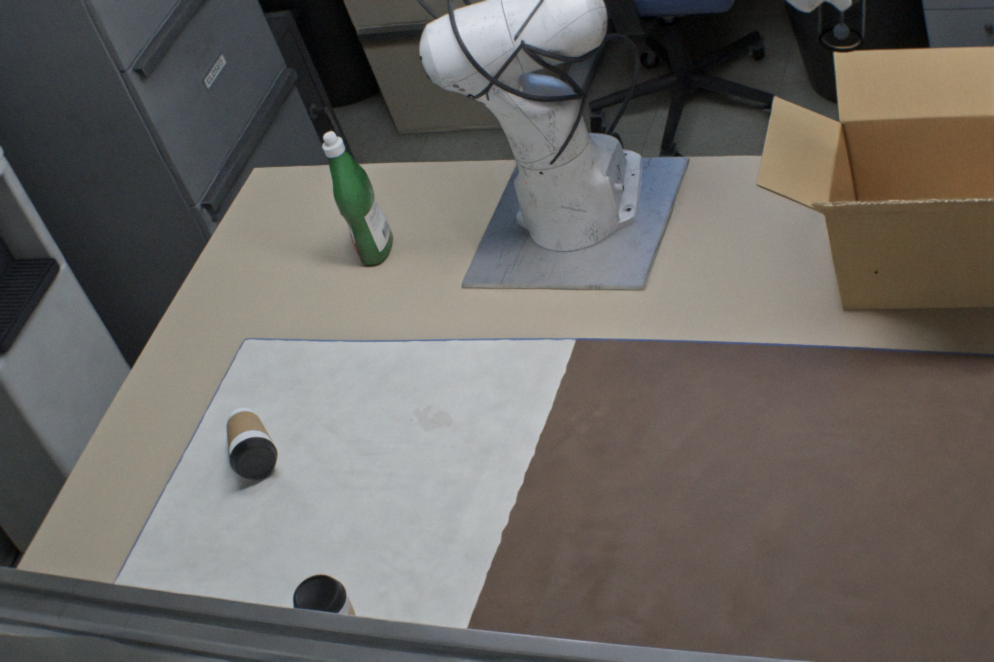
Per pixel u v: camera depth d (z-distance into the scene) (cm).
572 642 103.8
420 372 222.3
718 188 231.9
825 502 185.6
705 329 212.1
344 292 240.0
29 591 123.1
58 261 309.6
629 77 408.6
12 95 295.3
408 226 246.9
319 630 111.2
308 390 226.5
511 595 189.7
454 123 411.5
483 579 192.7
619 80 408.9
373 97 437.0
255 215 261.3
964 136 204.1
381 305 235.2
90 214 314.9
